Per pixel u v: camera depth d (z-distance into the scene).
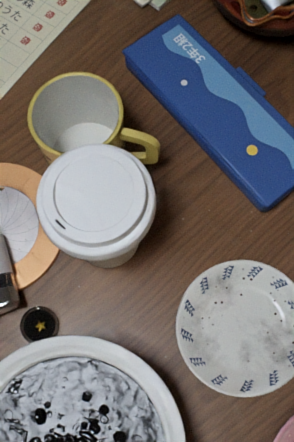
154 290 0.488
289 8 0.490
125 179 0.390
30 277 0.483
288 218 0.509
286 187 0.489
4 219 0.504
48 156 0.447
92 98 0.486
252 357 0.463
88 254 0.383
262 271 0.477
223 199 0.515
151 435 0.403
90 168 0.392
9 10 0.578
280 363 0.458
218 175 0.522
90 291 0.488
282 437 0.415
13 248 0.496
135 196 0.385
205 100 0.514
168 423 0.400
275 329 0.470
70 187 0.388
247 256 0.498
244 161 0.496
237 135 0.504
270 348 0.465
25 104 0.544
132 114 0.541
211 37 0.569
